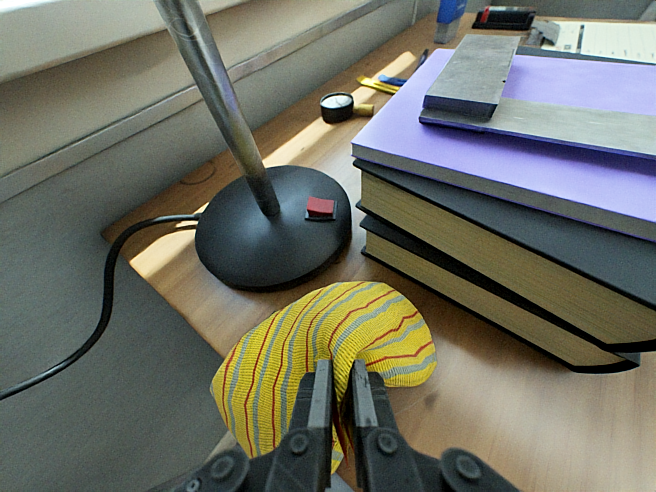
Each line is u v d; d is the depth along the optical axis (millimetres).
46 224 211
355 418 71
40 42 152
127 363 346
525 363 145
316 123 332
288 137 317
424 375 122
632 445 120
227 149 312
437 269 154
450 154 124
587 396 133
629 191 100
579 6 887
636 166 107
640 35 400
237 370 139
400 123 145
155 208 256
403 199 138
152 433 467
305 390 89
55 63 161
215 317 179
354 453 81
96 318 282
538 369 142
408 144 132
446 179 125
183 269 207
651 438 121
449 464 56
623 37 401
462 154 123
